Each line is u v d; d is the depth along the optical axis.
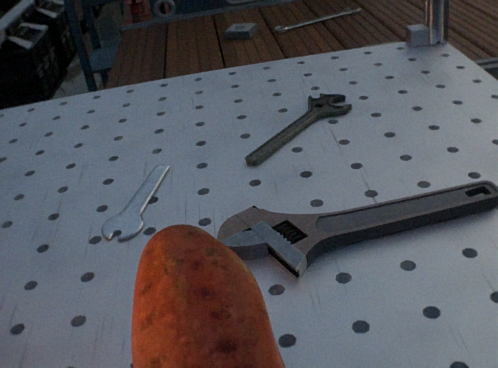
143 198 0.524
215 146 0.603
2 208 0.551
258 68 0.790
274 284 0.407
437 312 0.366
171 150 0.609
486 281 0.378
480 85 0.654
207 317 0.272
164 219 0.497
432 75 0.696
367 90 0.679
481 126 0.568
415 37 0.782
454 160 0.518
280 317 0.378
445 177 0.496
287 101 0.680
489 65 1.081
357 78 0.715
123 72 1.317
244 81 0.754
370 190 0.496
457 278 0.386
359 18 1.449
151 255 0.312
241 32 1.400
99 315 0.401
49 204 0.545
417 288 0.383
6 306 0.420
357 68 0.745
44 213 0.532
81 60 1.934
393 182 0.500
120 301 0.411
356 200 0.484
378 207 0.451
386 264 0.409
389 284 0.391
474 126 0.570
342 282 0.415
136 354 0.281
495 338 0.334
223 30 1.503
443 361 0.326
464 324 0.349
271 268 0.423
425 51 0.772
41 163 0.626
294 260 0.405
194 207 0.508
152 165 0.586
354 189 0.499
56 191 0.566
